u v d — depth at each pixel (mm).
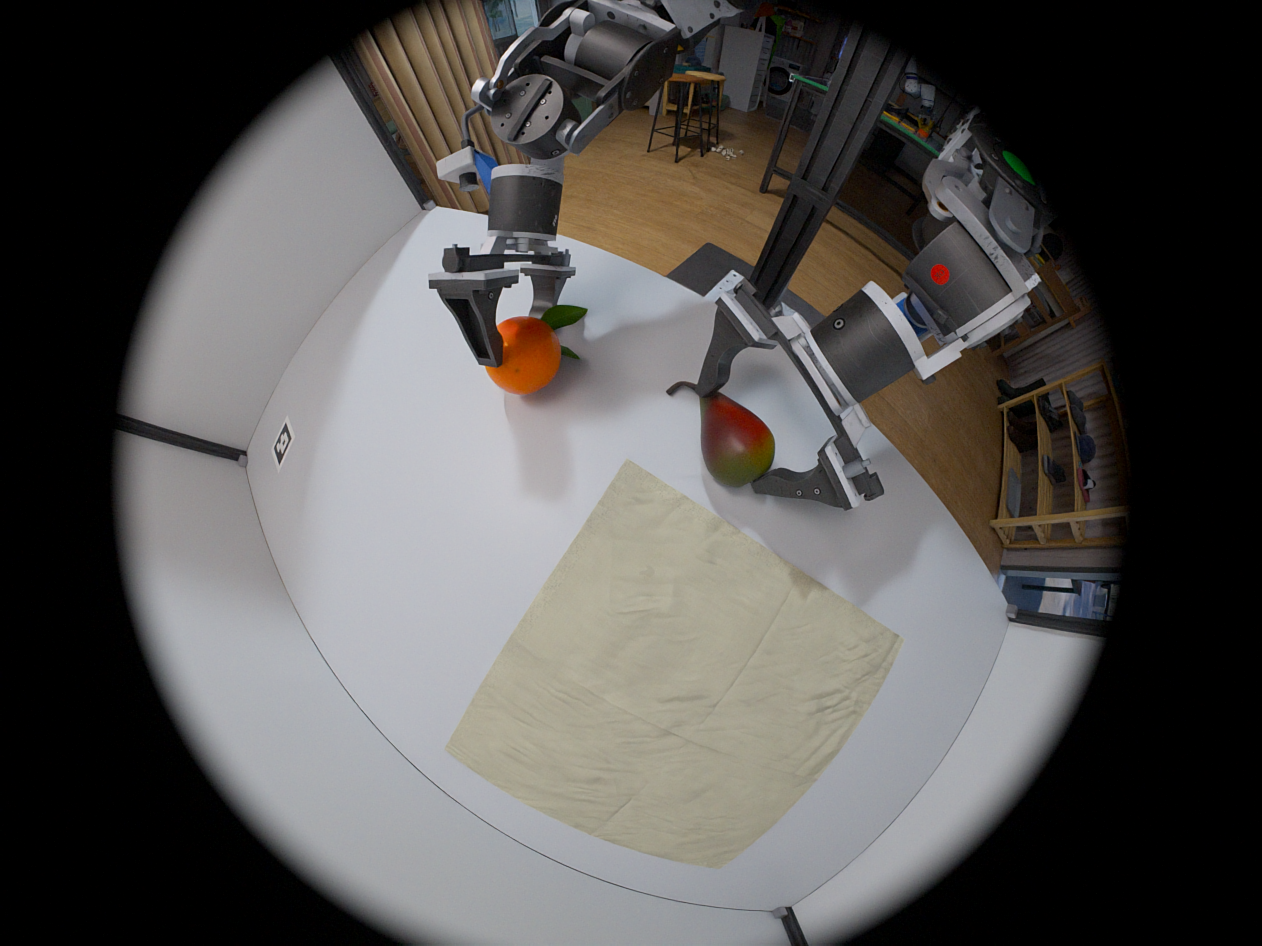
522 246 154
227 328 165
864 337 104
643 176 1311
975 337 63
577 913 100
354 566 245
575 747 206
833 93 86
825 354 125
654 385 265
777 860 150
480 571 241
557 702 216
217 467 212
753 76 1219
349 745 158
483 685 220
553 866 159
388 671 222
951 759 138
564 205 1262
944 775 128
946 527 224
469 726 211
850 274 1121
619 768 200
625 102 101
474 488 254
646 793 192
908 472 239
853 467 135
